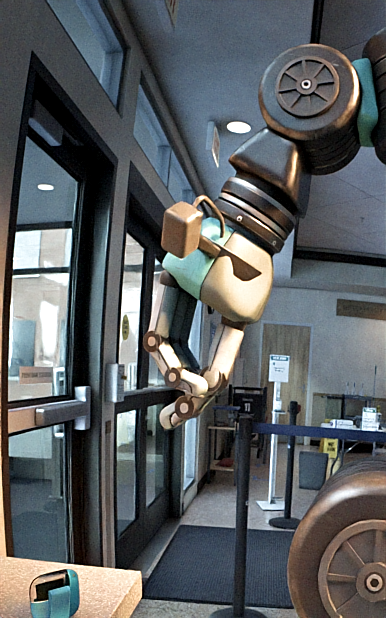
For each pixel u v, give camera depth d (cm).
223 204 32.4
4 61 107.4
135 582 72.6
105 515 248.8
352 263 871.1
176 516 453.7
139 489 347.6
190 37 209.0
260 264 34.0
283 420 1010.4
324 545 31.9
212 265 32.6
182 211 26.8
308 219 703.8
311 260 870.4
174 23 171.4
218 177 411.3
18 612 58.0
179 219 26.5
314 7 223.0
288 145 30.5
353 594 31.9
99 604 63.4
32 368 179.2
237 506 256.6
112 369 234.4
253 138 30.8
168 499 447.4
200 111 290.4
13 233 132.9
